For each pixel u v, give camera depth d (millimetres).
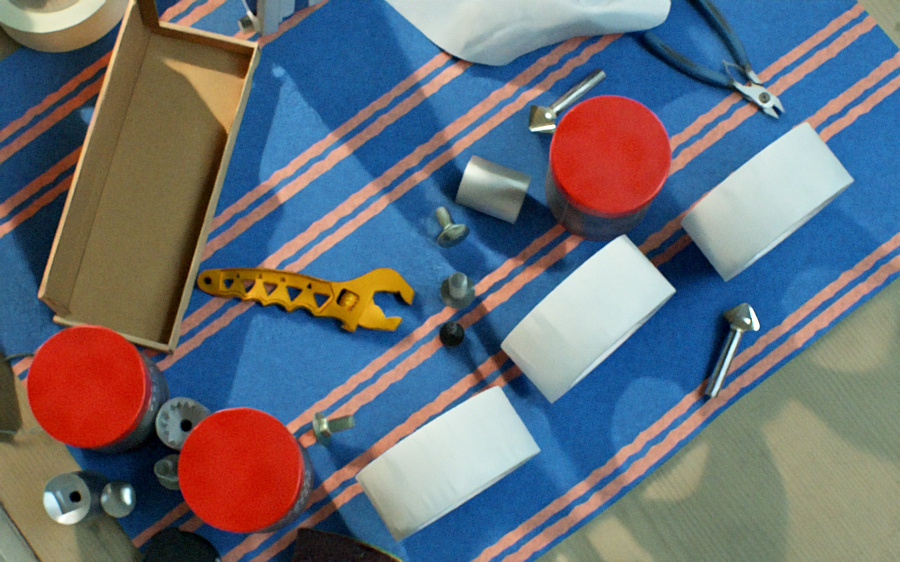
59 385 931
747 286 1042
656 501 1018
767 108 1060
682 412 1025
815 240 1049
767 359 1032
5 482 1019
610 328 928
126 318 1035
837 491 1019
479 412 928
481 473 912
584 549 1011
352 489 1015
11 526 1011
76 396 930
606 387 1029
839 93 1069
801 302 1040
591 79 1058
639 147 961
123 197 1051
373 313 1029
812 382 1033
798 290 1042
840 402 1030
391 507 930
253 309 1038
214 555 1000
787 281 1043
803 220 1028
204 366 1031
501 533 1010
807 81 1071
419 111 1066
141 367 934
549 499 1014
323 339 1035
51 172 1057
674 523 1015
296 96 1068
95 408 928
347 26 1078
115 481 981
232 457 923
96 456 1018
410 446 916
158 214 1049
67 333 937
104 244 1045
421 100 1067
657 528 1014
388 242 1048
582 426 1024
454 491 909
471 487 909
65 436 925
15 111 1066
